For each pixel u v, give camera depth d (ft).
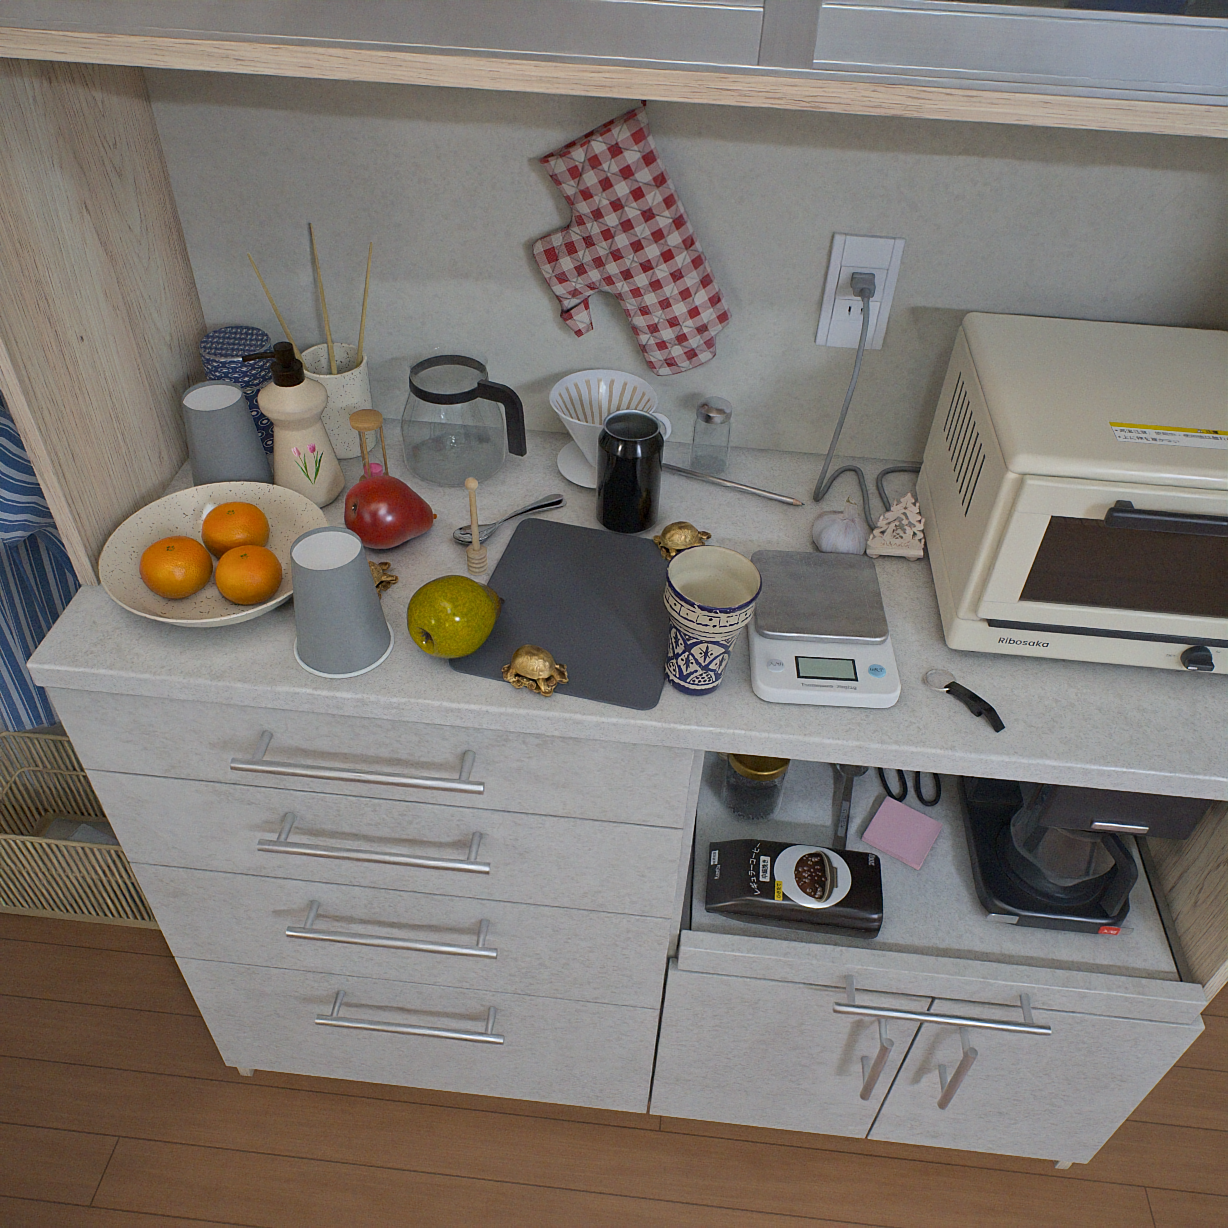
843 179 3.327
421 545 3.526
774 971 3.853
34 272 2.859
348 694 3.023
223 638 3.171
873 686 3.031
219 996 4.419
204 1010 4.521
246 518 3.333
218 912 3.957
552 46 2.168
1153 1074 4.092
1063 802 3.478
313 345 3.911
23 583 4.651
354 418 3.576
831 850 3.996
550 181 3.420
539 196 3.457
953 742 2.962
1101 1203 4.803
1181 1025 3.836
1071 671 3.187
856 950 3.825
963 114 2.161
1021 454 2.722
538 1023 4.304
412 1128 4.945
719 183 3.373
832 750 2.975
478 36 2.169
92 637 3.155
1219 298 3.464
